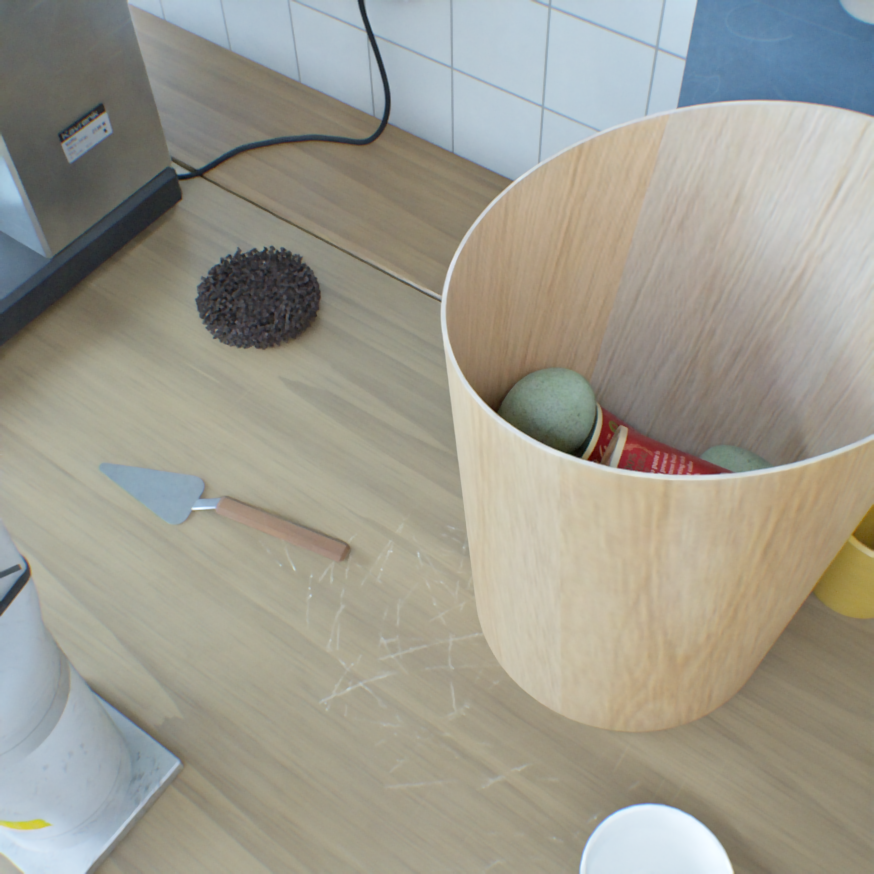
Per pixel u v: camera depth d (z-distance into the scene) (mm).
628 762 743
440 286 1001
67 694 612
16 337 977
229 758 750
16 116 855
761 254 676
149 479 875
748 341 728
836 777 734
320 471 886
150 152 996
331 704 771
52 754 613
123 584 830
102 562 841
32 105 863
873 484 508
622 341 764
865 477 490
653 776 737
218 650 797
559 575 588
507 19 946
